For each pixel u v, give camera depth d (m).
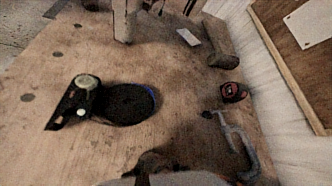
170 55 0.376
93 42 0.301
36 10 1.247
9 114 0.187
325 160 0.251
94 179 0.186
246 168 0.286
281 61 0.356
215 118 0.323
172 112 0.287
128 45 0.336
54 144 0.189
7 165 0.163
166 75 0.333
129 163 0.211
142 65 0.320
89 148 0.201
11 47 1.006
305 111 0.286
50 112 0.206
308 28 0.317
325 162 0.250
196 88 0.350
